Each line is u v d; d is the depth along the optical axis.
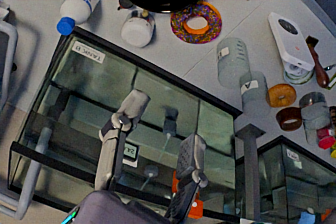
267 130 0.823
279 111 0.737
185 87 0.693
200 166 0.164
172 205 0.142
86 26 0.578
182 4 0.437
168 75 0.672
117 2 0.524
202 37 0.542
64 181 0.731
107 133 0.142
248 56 0.602
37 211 0.637
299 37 0.466
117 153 0.127
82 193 0.743
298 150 0.880
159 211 0.853
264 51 0.584
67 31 0.435
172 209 0.134
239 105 0.743
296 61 0.417
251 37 0.559
